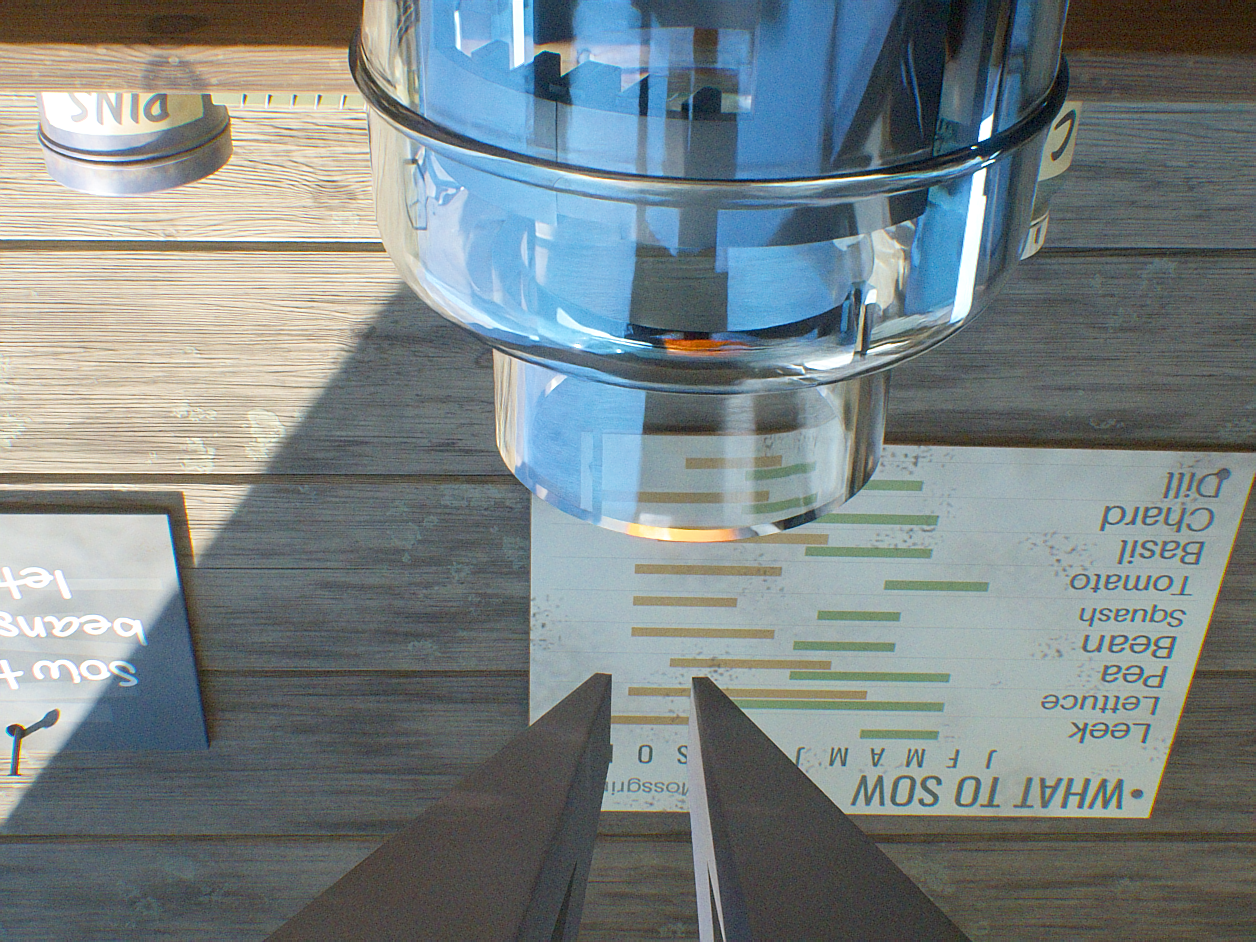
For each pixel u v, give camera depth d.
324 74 0.618
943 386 0.927
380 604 1.007
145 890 1.146
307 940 0.111
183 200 0.855
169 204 0.856
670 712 1.053
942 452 0.943
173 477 0.955
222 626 1.014
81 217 0.859
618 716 1.054
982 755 1.079
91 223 0.861
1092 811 1.110
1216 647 1.038
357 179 0.850
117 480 0.953
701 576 0.991
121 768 1.082
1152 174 0.856
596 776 0.148
